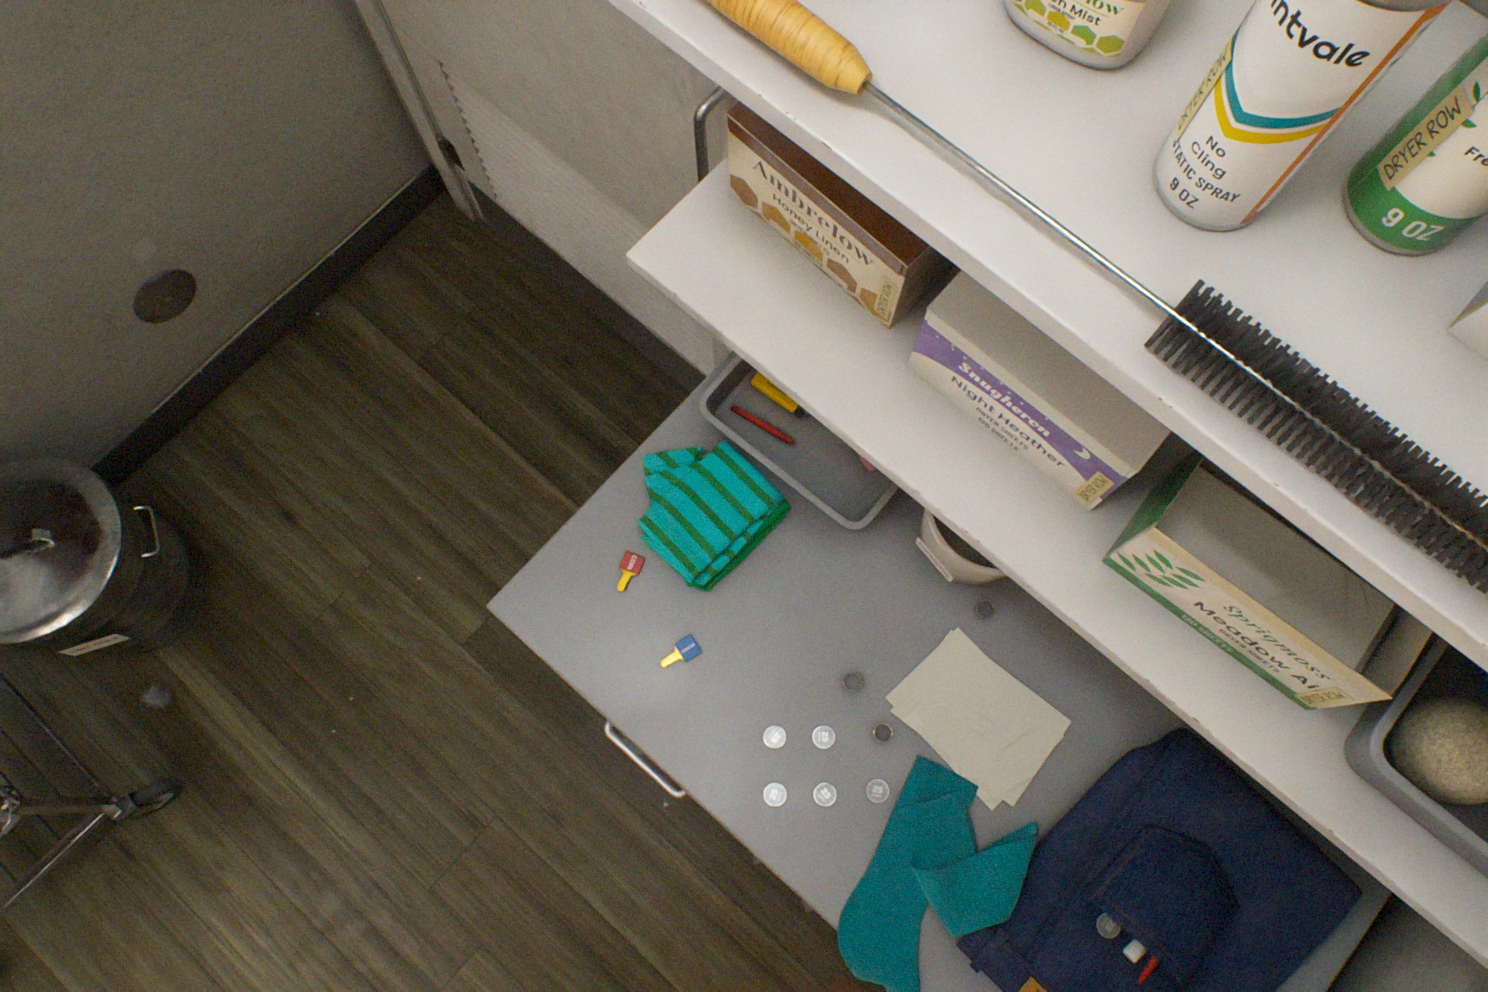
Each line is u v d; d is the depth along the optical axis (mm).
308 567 2076
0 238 1549
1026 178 488
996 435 787
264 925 1889
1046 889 1059
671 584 1163
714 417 1171
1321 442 453
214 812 1943
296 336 2215
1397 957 1050
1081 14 473
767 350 809
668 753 1111
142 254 1772
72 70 1464
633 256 831
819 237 787
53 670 2012
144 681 2009
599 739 1990
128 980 1861
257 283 2043
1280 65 385
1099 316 469
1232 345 439
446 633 2042
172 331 1949
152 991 1857
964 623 1154
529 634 1145
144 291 1824
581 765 1976
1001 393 729
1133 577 750
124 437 2038
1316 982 1056
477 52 1533
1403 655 662
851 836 1090
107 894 1901
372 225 2197
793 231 813
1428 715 681
